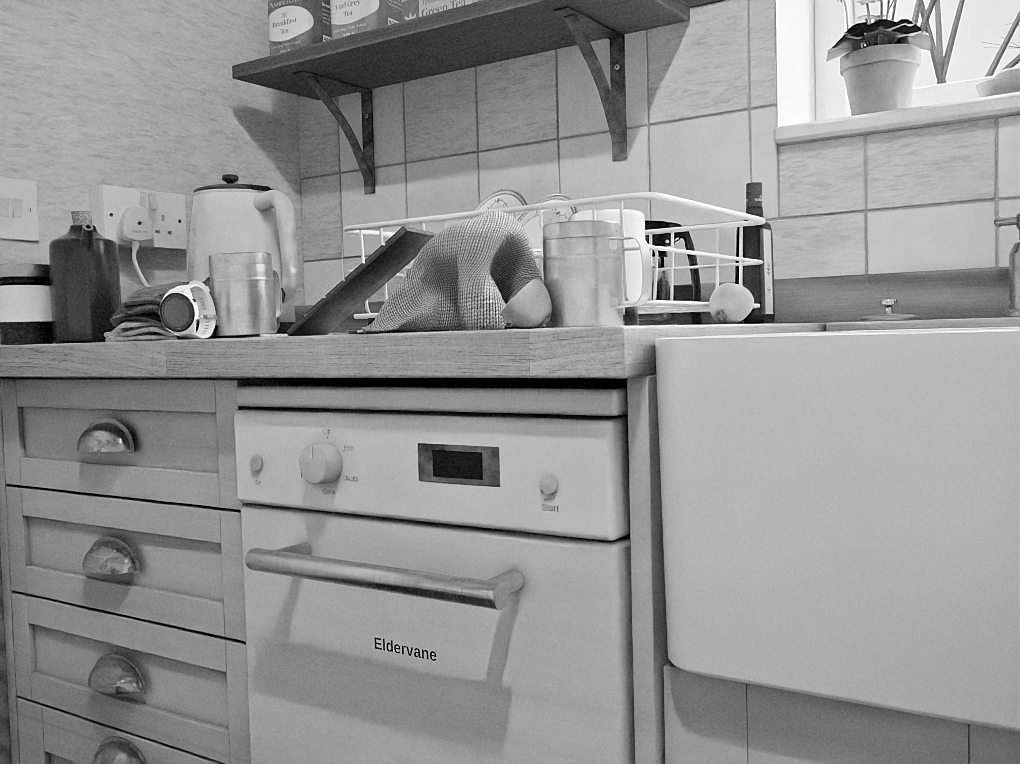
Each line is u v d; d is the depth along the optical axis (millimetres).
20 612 1317
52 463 1256
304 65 1557
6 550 1328
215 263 1104
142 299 1126
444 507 885
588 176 1492
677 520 758
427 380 1045
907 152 1239
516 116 1559
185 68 1620
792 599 710
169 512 1130
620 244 869
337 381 1082
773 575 717
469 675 885
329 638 980
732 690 769
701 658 753
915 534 660
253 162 1740
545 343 788
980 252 1199
